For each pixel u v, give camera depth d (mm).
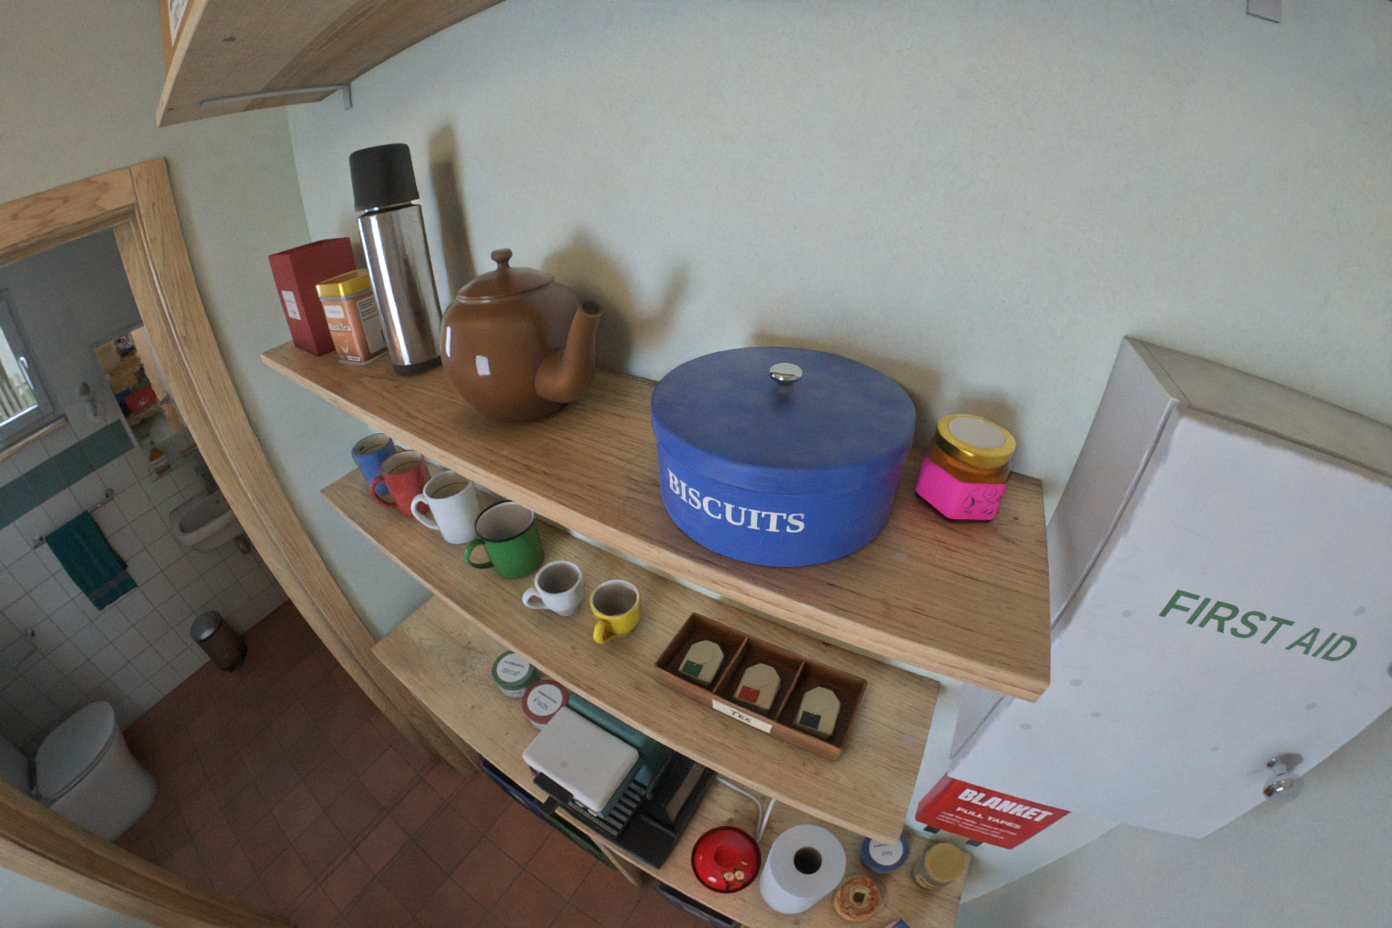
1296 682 180
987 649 223
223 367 659
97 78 301
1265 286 205
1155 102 196
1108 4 181
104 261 1028
